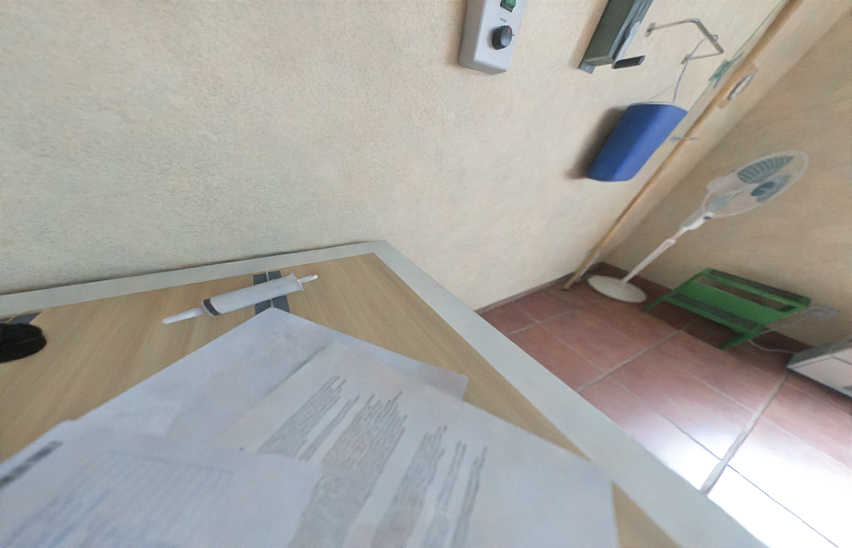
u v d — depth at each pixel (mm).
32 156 254
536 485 158
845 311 1147
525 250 1084
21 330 206
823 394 1070
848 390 1046
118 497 138
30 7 201
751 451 831
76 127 255
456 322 314
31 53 215
